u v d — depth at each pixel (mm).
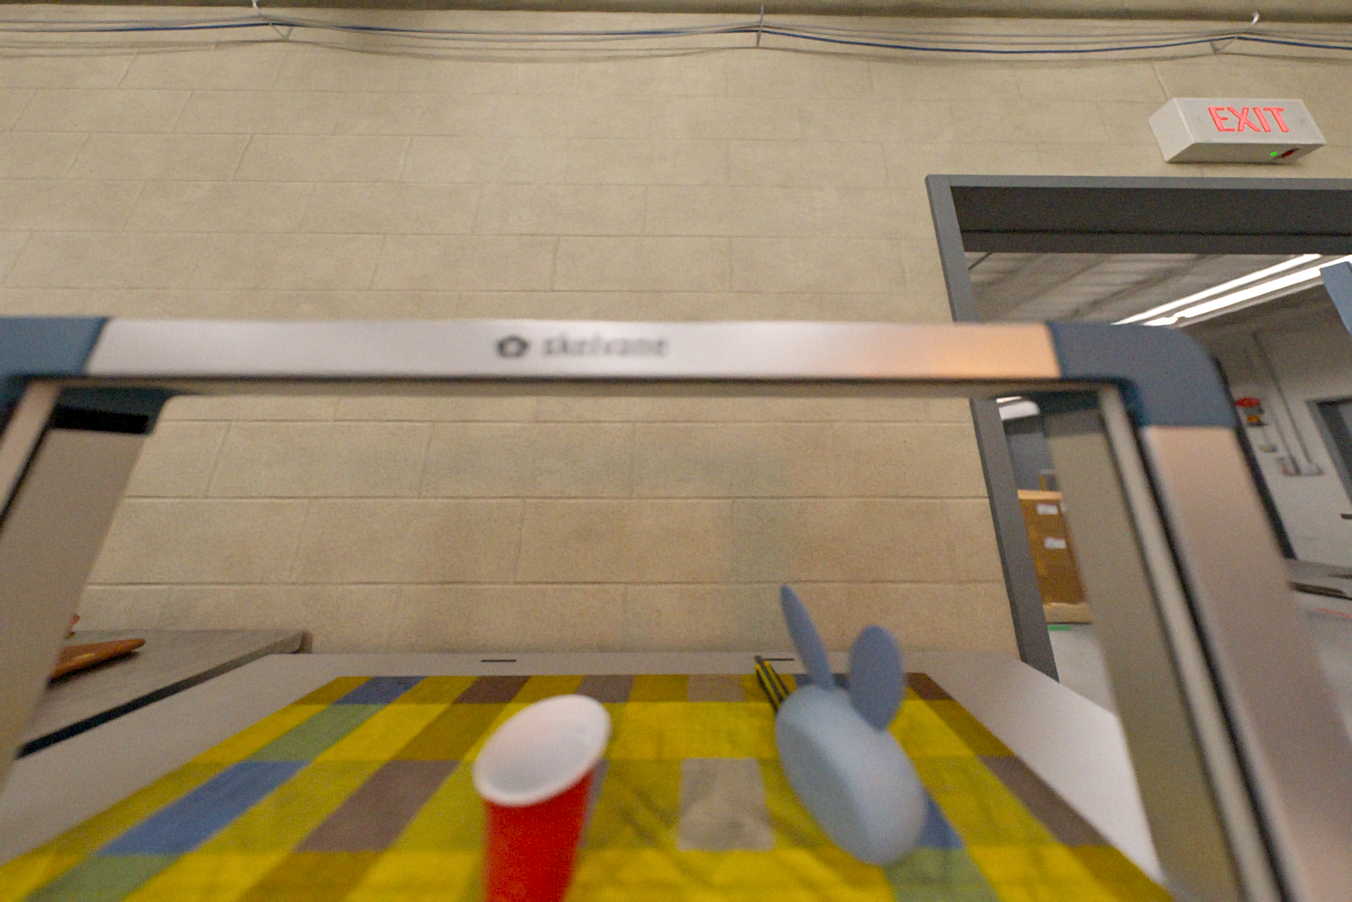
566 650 519
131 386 239
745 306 668
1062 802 243
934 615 536
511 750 217
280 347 215
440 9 872
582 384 220
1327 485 2878
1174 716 196
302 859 207
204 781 259
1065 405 255
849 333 222
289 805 240
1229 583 187
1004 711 337
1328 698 174
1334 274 993
